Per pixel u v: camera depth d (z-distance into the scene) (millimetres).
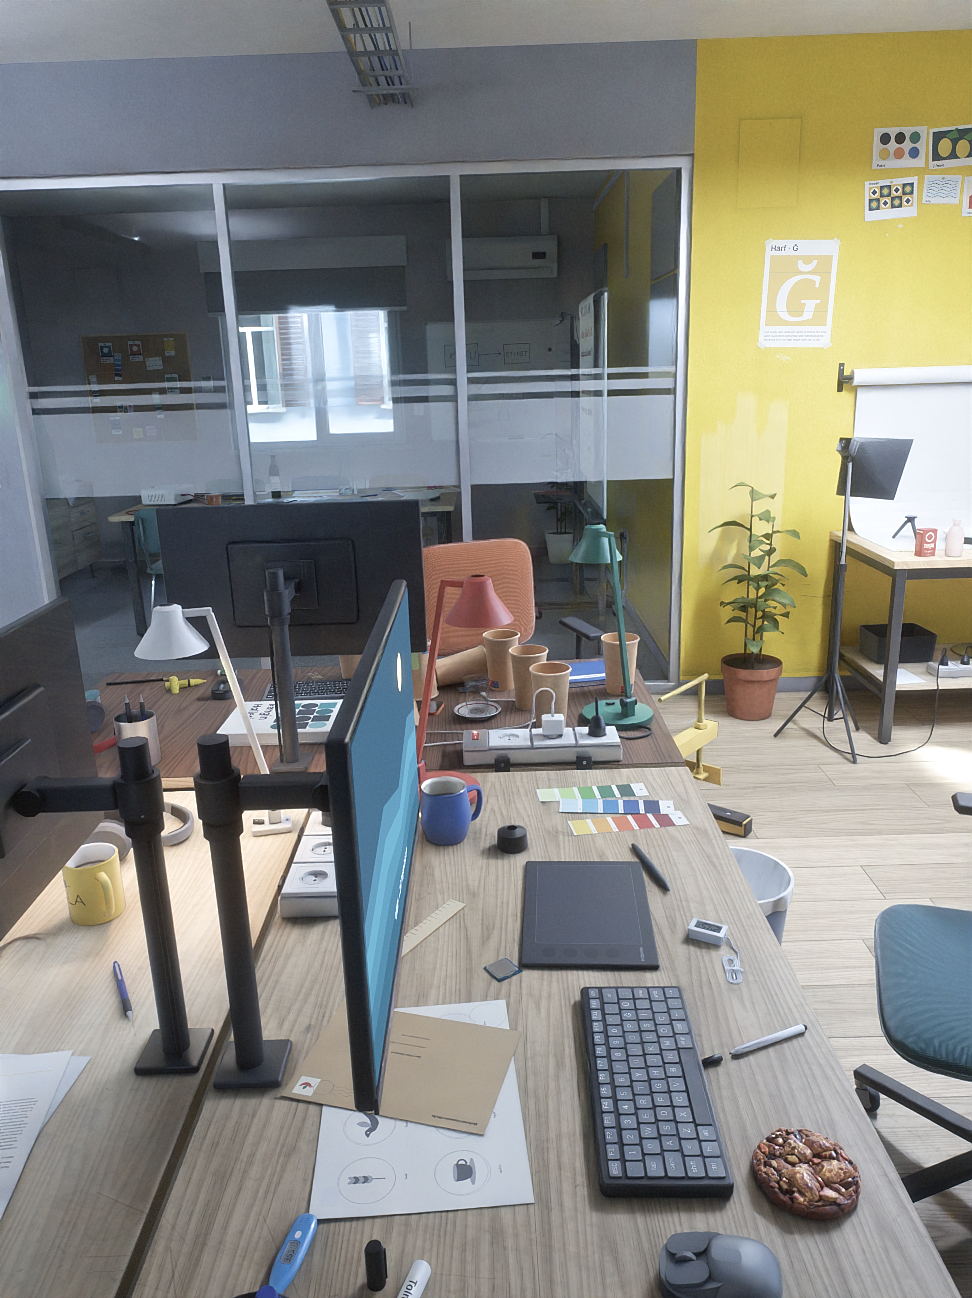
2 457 4131
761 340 3999
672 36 3650
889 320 3978
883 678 3742
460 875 1467
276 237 7144
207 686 2406
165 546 1943
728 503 4191
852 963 2427
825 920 2616
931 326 3985
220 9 3236
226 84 3730
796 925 2598
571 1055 1076
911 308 3965
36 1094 1068
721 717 4134
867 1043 2143
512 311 7293
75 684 1254
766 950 1256
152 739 1911
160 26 3373
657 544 4896
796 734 3919
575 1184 906
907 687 3803
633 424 5565
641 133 3780
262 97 3742
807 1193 864
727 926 1285
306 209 7090
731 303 3959
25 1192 942
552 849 1537
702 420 4091
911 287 3942
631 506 5739
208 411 7498
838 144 3792
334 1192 903
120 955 1326
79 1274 853
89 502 7327
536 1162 933
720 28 3580
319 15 3319
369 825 767
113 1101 1057
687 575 4281
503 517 7736
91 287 7240
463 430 4137
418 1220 873
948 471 4135
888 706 3741
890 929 1769
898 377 3963
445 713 2162
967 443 4103
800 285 3939
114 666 5163
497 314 7299
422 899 1404
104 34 3433
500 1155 941
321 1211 882
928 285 3940
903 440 3508
